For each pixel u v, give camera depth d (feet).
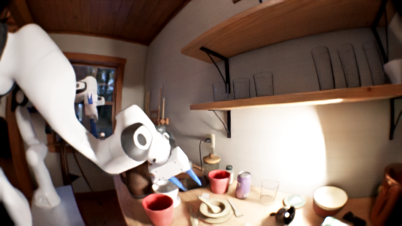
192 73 3.117
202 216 1.102
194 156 2.968
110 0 2.655
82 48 3.840
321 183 0.935
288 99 0.976
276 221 0.829
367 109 0.543
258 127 1.818
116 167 0.736
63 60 0.382
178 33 3.803
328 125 1.012
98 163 0.718
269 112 1.693
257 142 1.812
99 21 3.496
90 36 4.050
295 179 1.258
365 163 0.451
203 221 1.048
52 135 2.768
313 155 1.126
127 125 0.849
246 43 1.679
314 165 1.086
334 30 0.800
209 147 2.566
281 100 1.031
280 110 1.563
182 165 1.178
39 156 0.751
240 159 2.020
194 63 3.071
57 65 0.335
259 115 1.816
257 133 1.824
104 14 3.223
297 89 1.370
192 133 3.047
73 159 3.358
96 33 4.199
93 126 1.604
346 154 0.740
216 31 1.426
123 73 5.392
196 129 2.937
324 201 0.710
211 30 1.461
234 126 2.162
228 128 2.231
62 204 0.857
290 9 0.817
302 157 1.246
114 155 0.700
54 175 2.376
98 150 0.754
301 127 1.311
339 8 0.446
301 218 0.707
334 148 0.902
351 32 0.592
